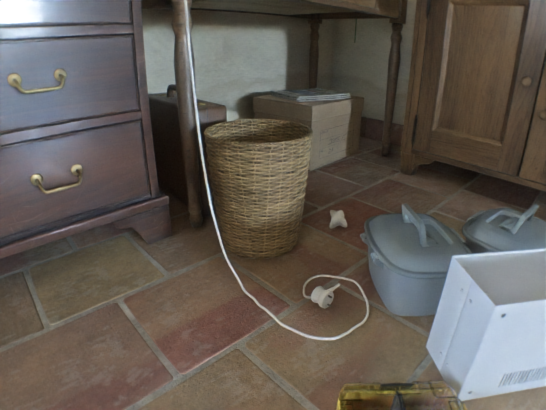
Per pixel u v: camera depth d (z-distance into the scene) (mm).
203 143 945
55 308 653
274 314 670
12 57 571
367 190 1244
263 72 1644
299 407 486
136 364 545
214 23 1385
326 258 849
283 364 559
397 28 1382
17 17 556
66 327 609
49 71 623
